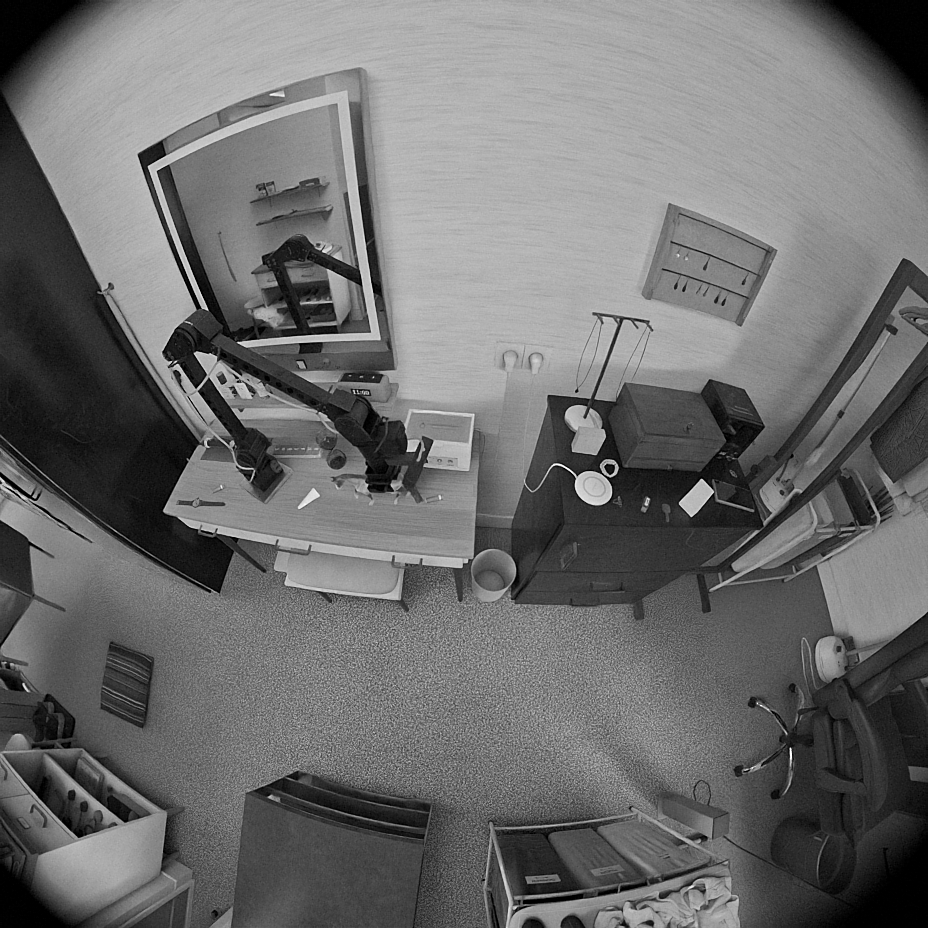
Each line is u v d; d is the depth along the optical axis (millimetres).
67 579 1302
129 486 881
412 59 293
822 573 1335
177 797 732
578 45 242
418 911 569
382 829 741
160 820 546
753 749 857
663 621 1356
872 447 627
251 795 602
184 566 1182
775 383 757
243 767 920
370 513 900
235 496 926
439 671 1275
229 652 1252
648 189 452
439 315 779
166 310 733
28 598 895
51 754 461
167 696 1048
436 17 223
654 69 243
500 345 826
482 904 594
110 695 891
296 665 1256
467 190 522
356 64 294
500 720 1143
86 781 517
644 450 722
